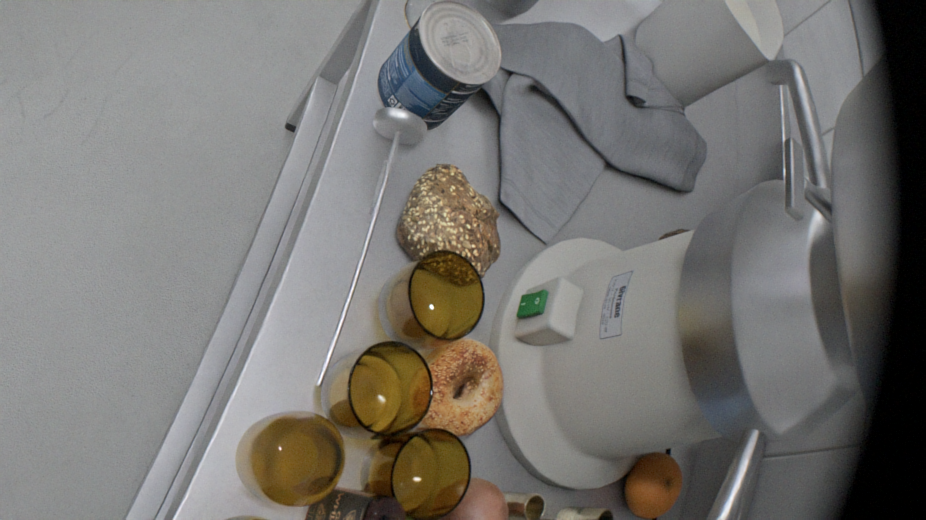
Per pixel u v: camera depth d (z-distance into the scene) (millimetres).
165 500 1068
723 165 682
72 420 1346
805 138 347
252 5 1602
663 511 514
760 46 577
